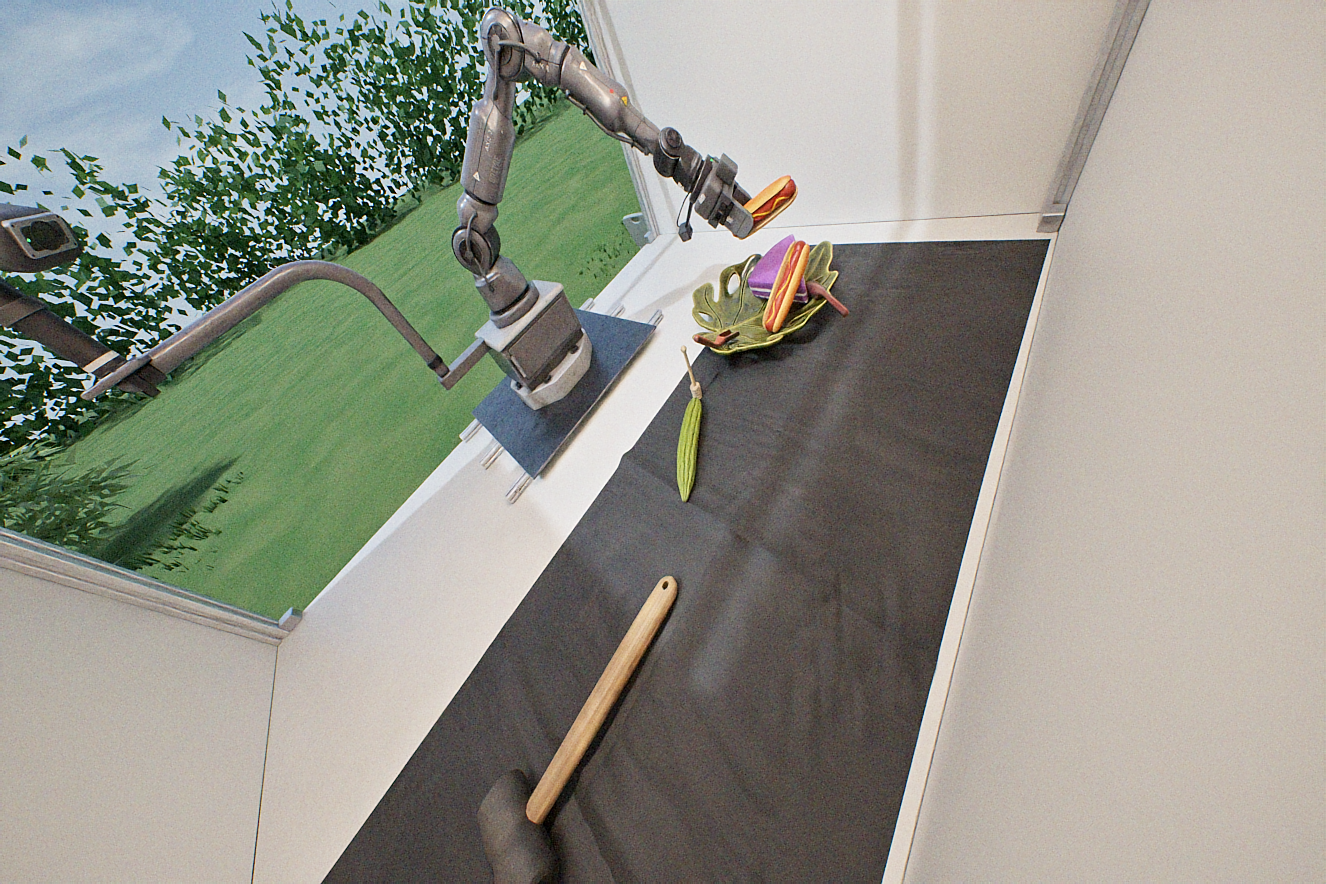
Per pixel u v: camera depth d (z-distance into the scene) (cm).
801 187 85.1
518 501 71.7
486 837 34.7
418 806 44.3
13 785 38.4
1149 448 13.2
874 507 43.3
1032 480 26.9
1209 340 11.7
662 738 38.2
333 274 57.3
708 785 34.4
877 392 52.8
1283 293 9.4
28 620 48.5
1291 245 9.6
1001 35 52.3
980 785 18.5
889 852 27.8
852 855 28.4
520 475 73.1
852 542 42.0
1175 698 8.7
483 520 72.7
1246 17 16.5
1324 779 5.6
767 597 42.2
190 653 61.4
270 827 50.9
